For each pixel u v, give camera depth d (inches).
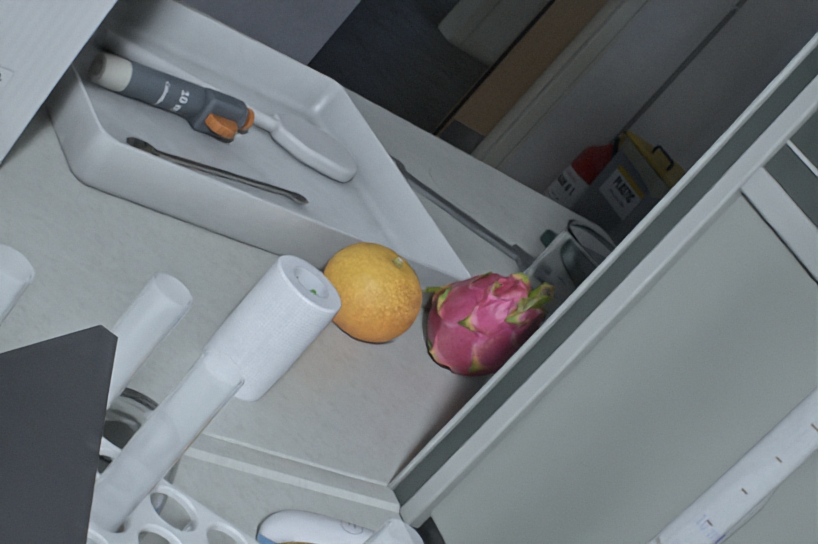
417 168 52.87
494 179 59.41
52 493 2.48
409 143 54.70
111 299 29.77
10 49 27.64
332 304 29.94
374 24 231.13
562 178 188.37
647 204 171.47
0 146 29.35
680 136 188.19
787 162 27.26
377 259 36.03
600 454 28.44
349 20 221.44
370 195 45.72
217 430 28.77
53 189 31.62
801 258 26.31
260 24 126.59
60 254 29.65
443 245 43.26
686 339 27.85
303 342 29.95
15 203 29.89
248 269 35.79
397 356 38.15
